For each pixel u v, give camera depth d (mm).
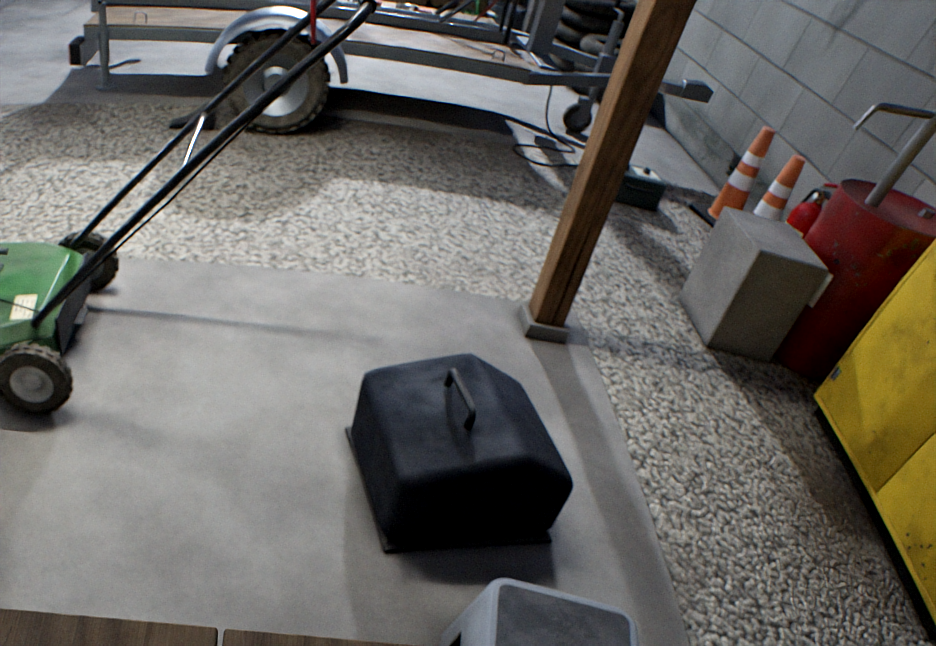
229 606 1494
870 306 1945
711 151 3226
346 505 1666
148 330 1977
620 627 1266
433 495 1472
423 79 3588
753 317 2099
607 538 1684
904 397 1682
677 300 2396
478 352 2042
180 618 1470
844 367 1913
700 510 1777
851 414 1891
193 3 2822
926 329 1604
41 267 1786
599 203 1729
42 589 1483
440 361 1608
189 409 1804
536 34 2844
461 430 1489
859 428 1858
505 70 2664
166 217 2362
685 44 3409
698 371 2143
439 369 1593
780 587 1660
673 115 3570
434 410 1529
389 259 2300
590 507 1735
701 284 2233
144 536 1575
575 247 1854
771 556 1715
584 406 1955
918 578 1632
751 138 2896
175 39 2648
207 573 1534
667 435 1932
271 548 1582
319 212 2455
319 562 1572
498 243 2454
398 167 2766
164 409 1798
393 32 2773
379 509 1594
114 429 1748
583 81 2811
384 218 2472
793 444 1998
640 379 2069
